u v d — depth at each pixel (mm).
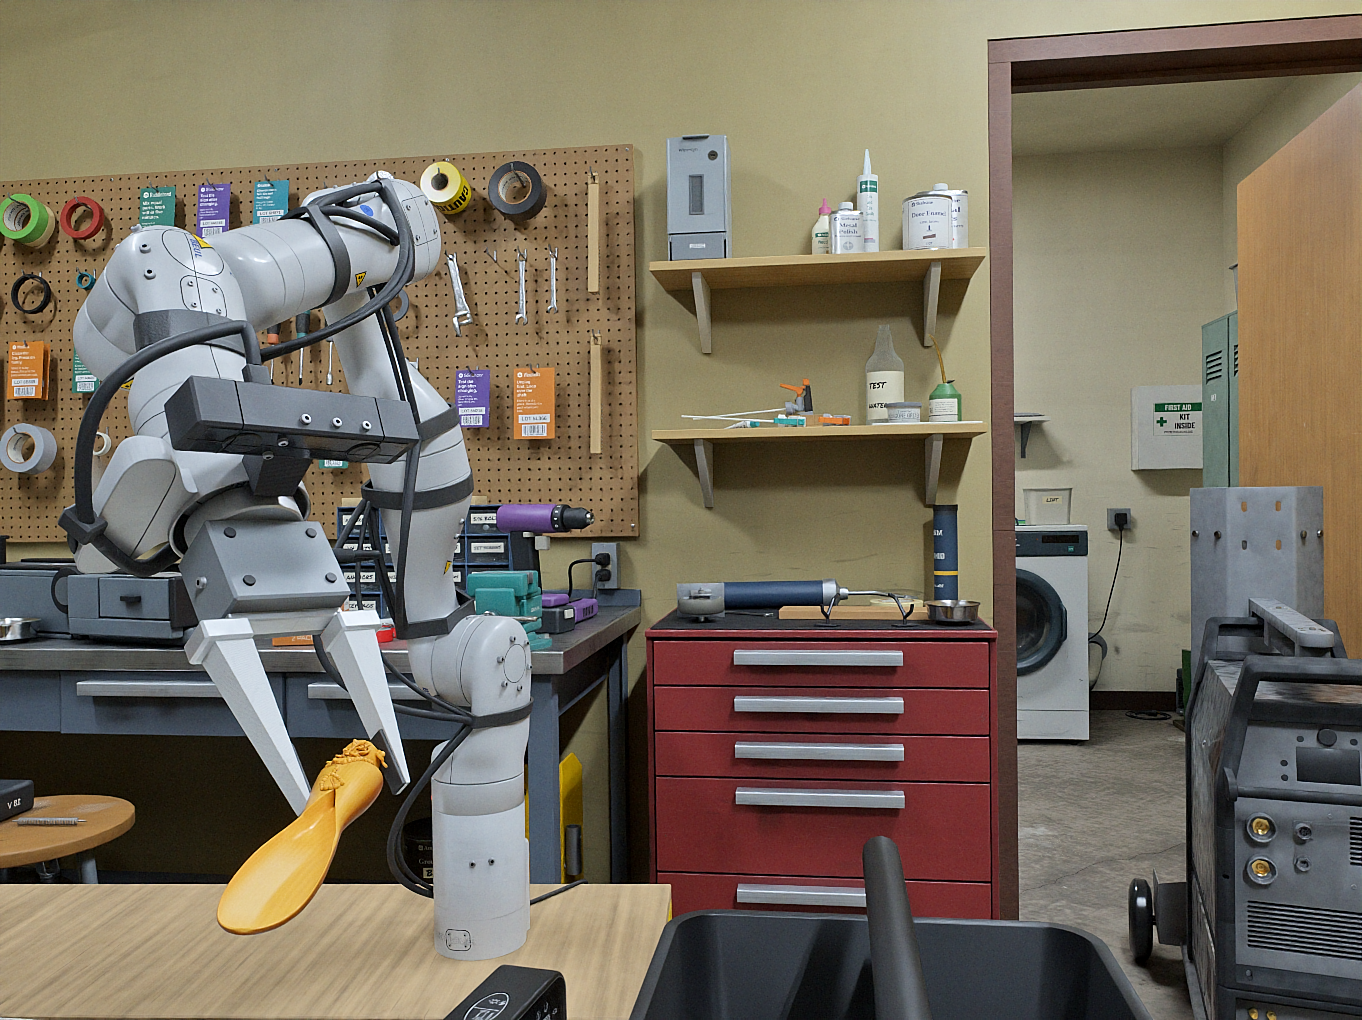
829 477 2496
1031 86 2531
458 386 2548
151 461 510
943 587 2353
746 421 2378
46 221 2673
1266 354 3189
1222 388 4187
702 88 2520
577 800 2446
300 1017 917
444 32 2603
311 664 1870
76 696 1956
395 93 2622
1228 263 5317
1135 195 5434
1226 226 5338
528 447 2567
